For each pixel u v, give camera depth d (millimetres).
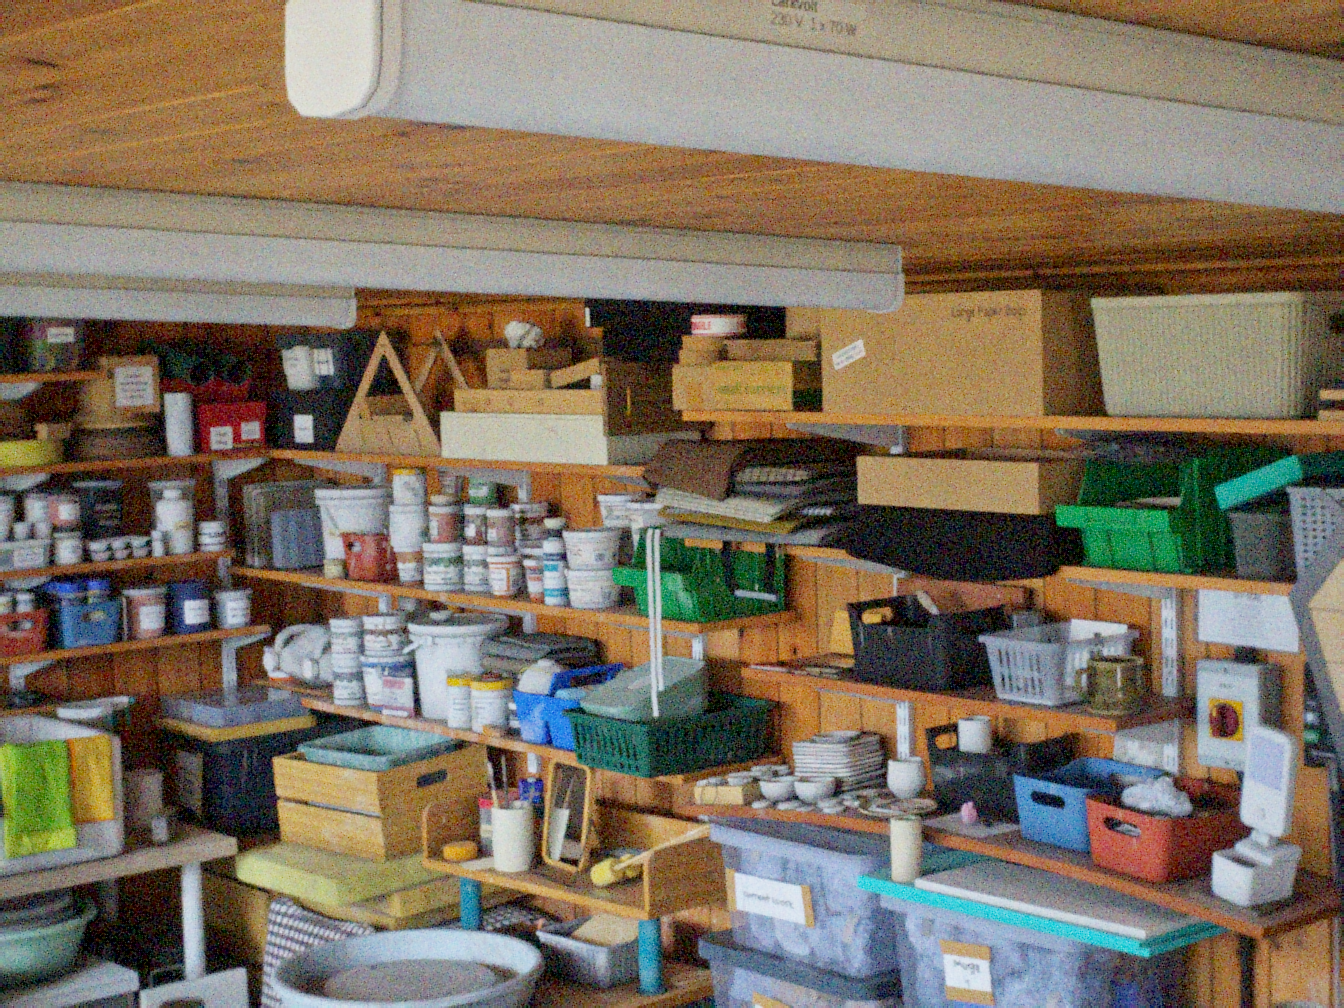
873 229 2996
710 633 4646
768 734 4535
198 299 4102
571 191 2486
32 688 5321
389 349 5034
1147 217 2756
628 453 4476
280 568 5498
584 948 4473
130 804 5146
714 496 4044
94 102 1767
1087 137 1314
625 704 4364
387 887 4872
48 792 4761
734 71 1143
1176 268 3644
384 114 1053
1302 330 3216
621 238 2949
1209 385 3318
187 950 5028
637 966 4586
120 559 5211
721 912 4685
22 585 5210
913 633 3888
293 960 4432
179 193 2551
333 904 4808
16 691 5297
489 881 4656
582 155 2117
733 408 4093
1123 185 1371
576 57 1081
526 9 1065
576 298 4890
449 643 4982
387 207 2724
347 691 5234
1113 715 3589
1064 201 2547
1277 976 3653
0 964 4807
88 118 1875
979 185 2366
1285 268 3536
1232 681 3593
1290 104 1443
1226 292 3630
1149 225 2878
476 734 4827
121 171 2322
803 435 4394
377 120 1860
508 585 4765
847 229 3000
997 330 3602
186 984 4991
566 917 5091
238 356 5625
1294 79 1445
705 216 2807
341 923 4919
